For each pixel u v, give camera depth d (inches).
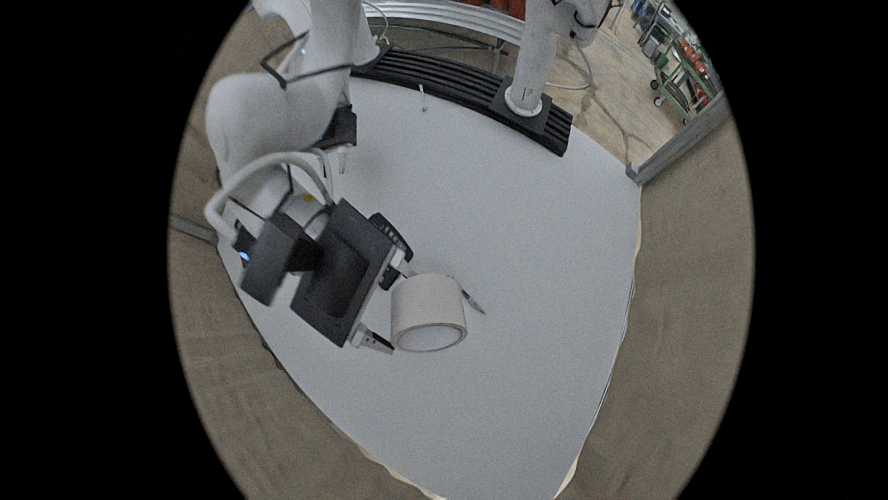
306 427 12.19
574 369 16.09
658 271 13.99
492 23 31.16
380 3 33.71
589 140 21.25
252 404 9.20
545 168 20.15
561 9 8.64
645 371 11.52
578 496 11.18
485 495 13.54
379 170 20.08
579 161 20.49
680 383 7.57
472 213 19.05
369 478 11.90
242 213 4.52
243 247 2.84
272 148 4.32
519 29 29.69
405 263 8.14
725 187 6.74
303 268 5.24
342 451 12.65
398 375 16.13
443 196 19.39
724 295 5.94
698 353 7.04
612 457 10.25
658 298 13.26
